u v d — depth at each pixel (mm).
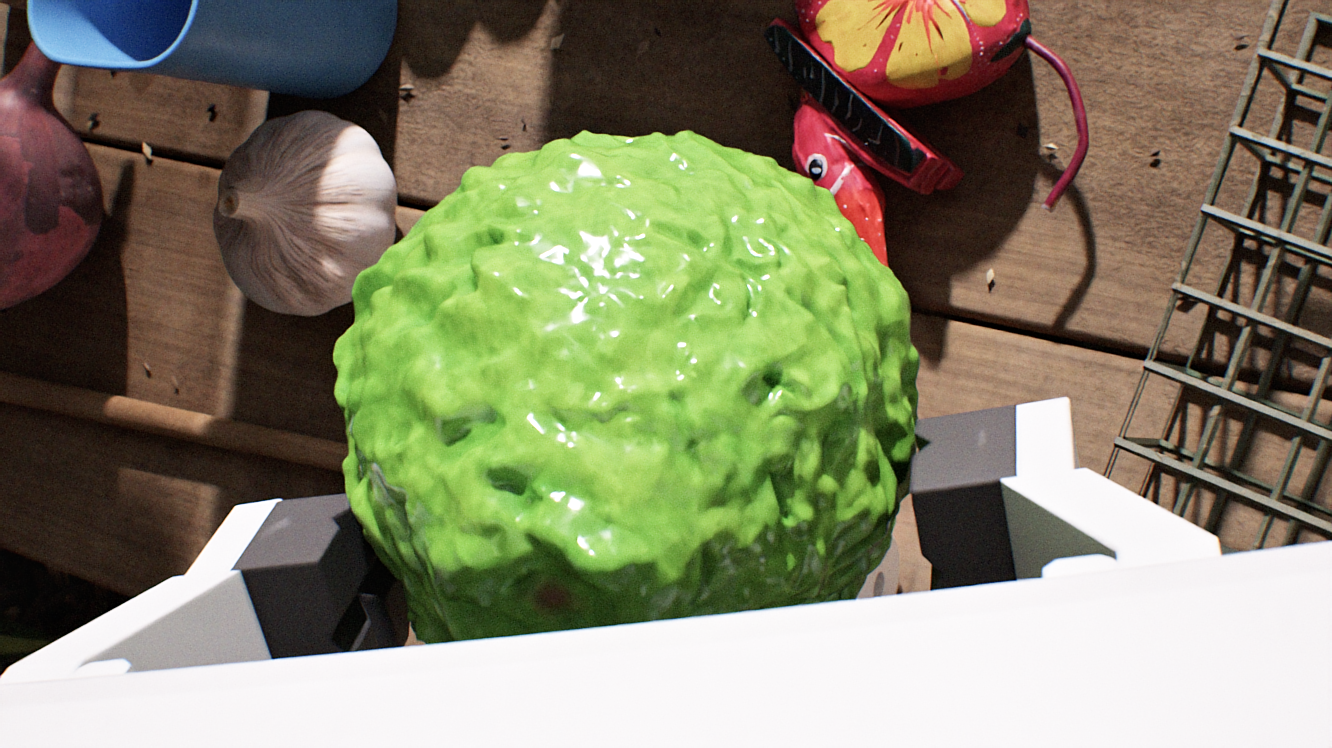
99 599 1634
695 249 171
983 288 489
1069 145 480
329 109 590
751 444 166
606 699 131
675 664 133
